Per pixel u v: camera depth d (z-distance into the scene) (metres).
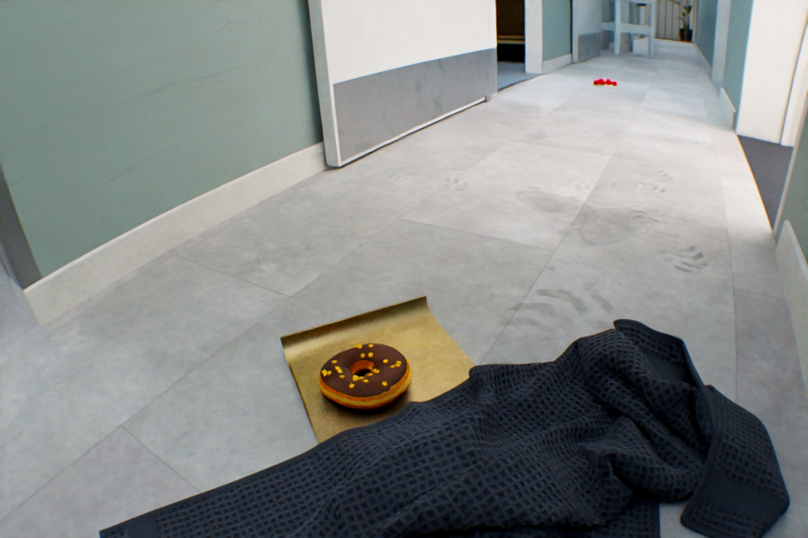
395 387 0.485
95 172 0.707
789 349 0.496
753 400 0.438
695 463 0.353
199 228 0.921
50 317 0.678
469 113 1.685
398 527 0.319
